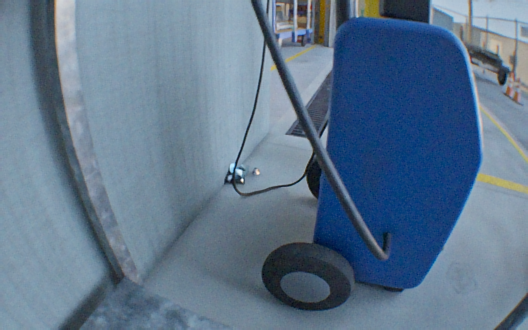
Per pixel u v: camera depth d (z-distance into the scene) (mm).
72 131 267
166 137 546
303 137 1161
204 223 709
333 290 422
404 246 393
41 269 278
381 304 479
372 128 332
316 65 2649
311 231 686
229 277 561
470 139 279
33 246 267
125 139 435
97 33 318
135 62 414
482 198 763
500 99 2568
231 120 826
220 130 771
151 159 513
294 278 438
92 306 383
